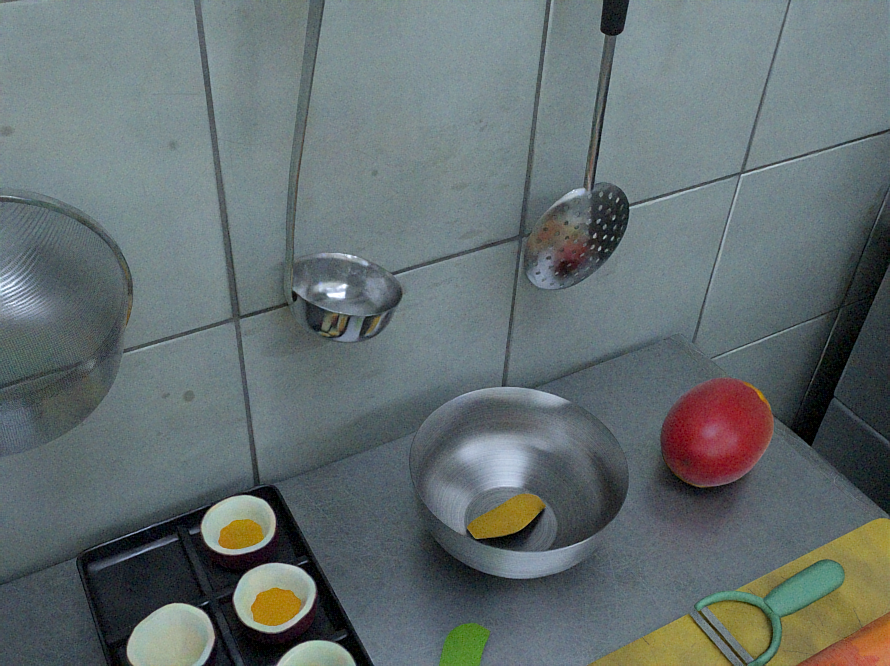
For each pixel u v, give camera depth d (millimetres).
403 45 626
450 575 723
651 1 712
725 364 1098
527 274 761
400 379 823
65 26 512
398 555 735
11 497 683
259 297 689
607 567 736
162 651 645
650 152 812
